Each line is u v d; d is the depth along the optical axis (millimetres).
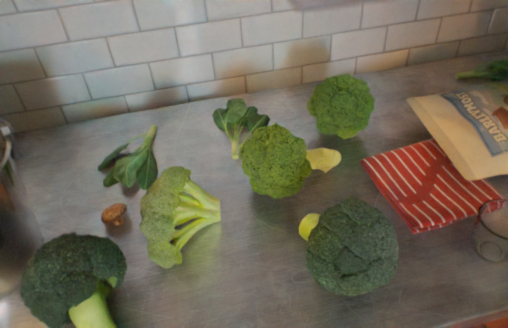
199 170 874
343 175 843
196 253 721
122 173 832
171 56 1003
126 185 823
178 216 688
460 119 833
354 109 839
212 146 929
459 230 730
